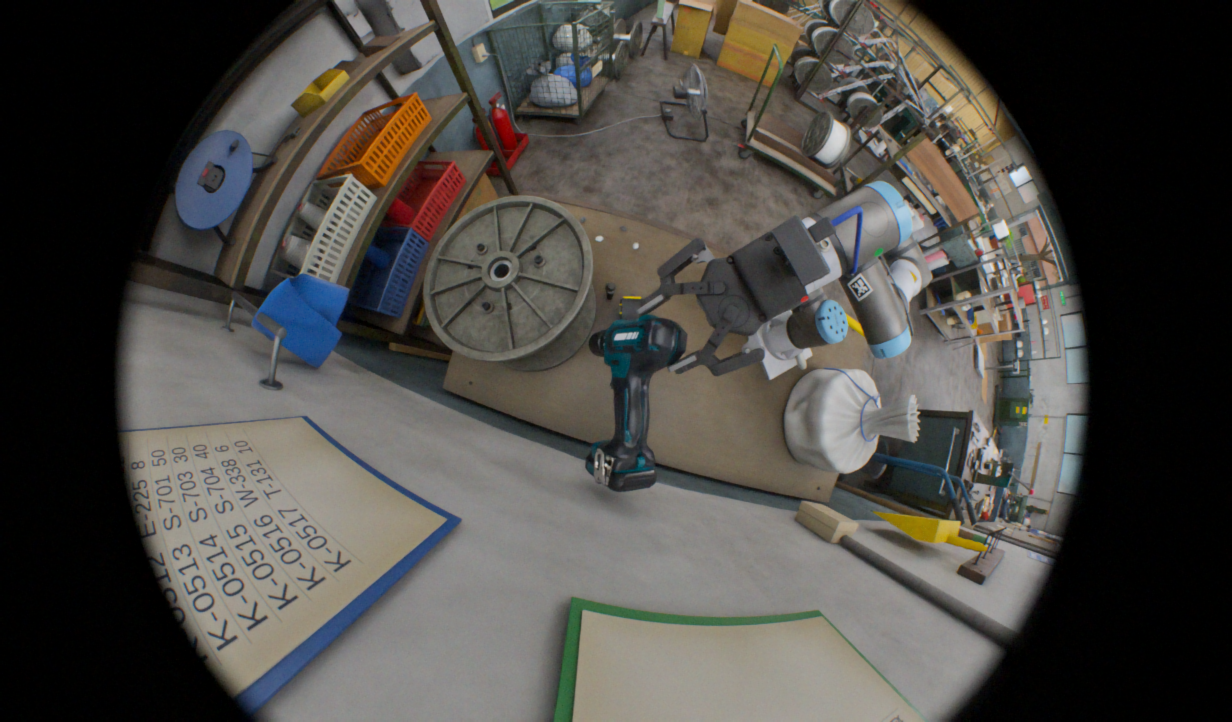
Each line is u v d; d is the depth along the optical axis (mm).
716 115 1496
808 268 129
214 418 68
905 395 1432
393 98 533
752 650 99
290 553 57
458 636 84
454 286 401
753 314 230
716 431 631
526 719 50
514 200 398
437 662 63
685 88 1146
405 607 84
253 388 149
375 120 498
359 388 370
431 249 949
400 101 447
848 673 55
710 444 630
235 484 52
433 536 143
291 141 191
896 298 183
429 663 60
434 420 403
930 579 135
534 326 407
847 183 1259
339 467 148
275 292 199
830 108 1534
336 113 230
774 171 1479
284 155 189
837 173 1489
